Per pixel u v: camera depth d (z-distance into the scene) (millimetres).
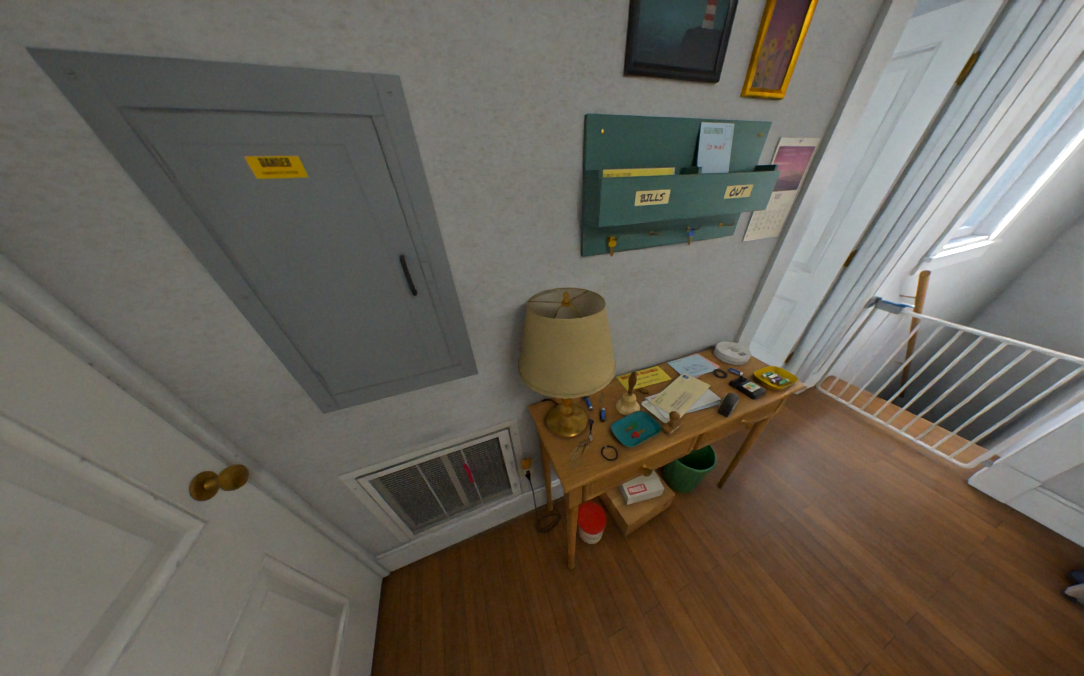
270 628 626
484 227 592
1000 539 1201
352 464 798
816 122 786
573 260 720
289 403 632
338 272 525
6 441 356
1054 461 1179
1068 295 2653
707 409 882
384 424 766
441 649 968
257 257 468
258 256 468
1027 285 2831
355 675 846
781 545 1205
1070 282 2629
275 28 361
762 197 747
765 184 727
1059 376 2791
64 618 360
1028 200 1726
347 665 824
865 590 1070
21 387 372
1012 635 958
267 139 404
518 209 599
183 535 516
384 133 452
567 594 1085
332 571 863
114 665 390
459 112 476
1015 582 1077
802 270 1746
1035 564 1123
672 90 591
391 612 1055
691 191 649
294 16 362
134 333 467
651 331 1003
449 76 448
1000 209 1796
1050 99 1190
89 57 321
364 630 942
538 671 919
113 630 403
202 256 445
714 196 683
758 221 903
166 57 342
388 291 577
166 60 341
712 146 670
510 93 489
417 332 650
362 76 409
